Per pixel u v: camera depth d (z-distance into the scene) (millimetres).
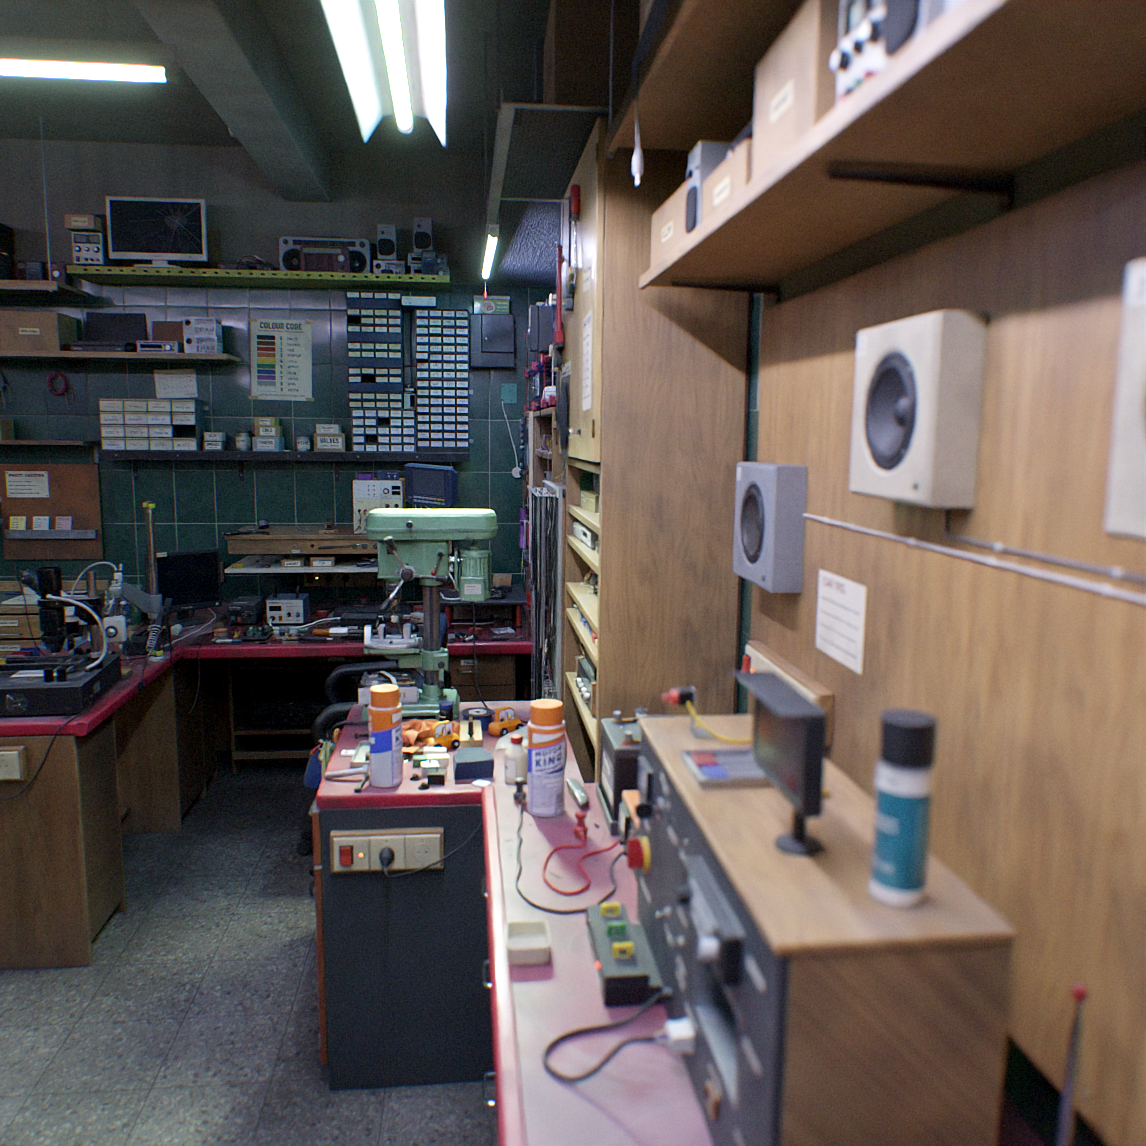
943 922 914
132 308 4657
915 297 1403
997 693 1192
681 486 2300
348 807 2321
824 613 1765
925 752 919
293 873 3618
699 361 2261
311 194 4518
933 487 1233
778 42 1265
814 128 1073
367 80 1843
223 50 2794
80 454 4732
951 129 1021
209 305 4695
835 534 1712
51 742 2858
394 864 2319
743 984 990
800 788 984
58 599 3009
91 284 4624
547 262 4146
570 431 2491
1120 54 812
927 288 1366
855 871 1020
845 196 1317
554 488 3067
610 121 2079
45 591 3031
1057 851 1071
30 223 4553
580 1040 1311
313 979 2920
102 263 4362
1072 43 791
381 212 4726
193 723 4165
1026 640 1130
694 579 2337
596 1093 1205
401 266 4638
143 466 4770
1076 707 1037
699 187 1700
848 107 978
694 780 1284
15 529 4717
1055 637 1074
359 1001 2399
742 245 1672
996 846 1195
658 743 1436
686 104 1836
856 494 1466
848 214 1425
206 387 4749
